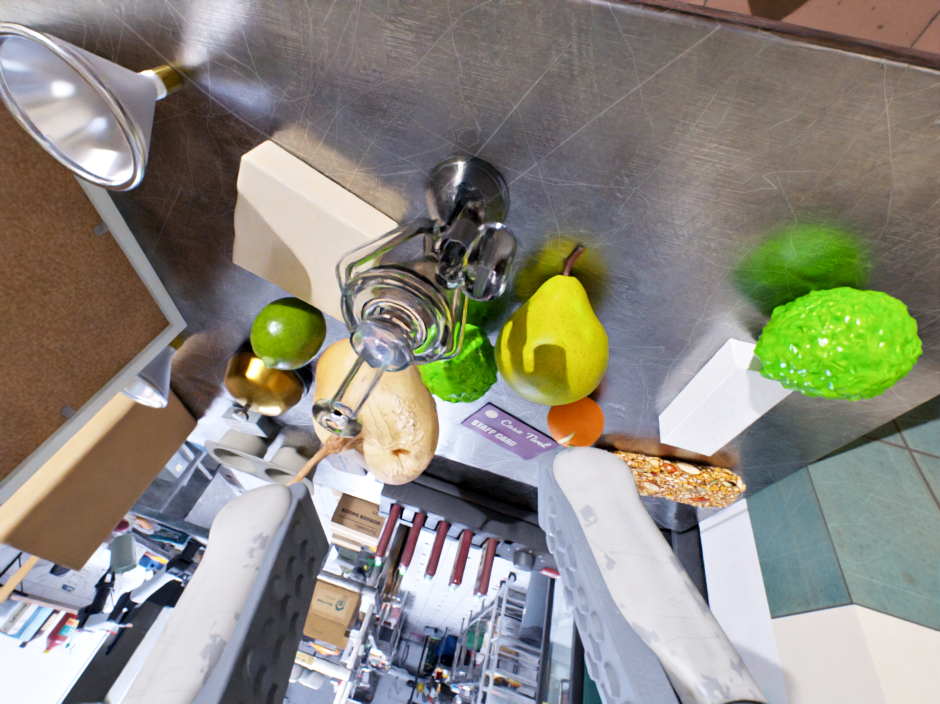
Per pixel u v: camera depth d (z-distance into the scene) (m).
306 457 0.686
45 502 0.492
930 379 0.237
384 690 9.727
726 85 0.166
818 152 0.174
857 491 0.316
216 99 0.232
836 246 0.199
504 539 0.579
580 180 0.209
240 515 0.058
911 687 0.235
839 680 0.256
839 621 0.267
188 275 0.360
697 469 0.351
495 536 0.580
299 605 0.058
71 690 4.643
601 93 0.180
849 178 0.178
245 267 0.289
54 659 3.269
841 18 0.783
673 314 0.252
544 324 0.229
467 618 6.627
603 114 0.185
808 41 0.153
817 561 0.294
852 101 0.159
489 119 0.200
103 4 0.210
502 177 0.219
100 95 0.170
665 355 0.278
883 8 0.759
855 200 0.183
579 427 0.305
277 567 0.053
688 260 0.225
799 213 0.193
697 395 0.273
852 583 0.270
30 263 0.278
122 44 0.223
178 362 0.492
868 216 0.186
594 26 0.164
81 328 0.323
